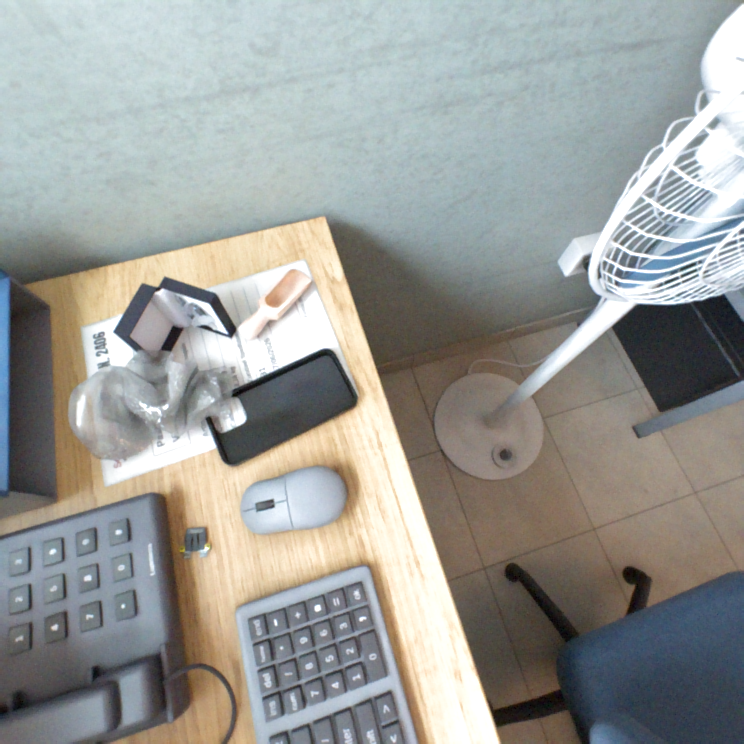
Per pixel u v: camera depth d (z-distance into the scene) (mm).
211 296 450
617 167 727
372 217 660
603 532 1149
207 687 392
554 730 985
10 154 419
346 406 493
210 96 426
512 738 978
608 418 1268
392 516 451
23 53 350
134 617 382
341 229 664
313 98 459
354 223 660
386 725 371
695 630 636
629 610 998
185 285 455
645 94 594
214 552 435
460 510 1163
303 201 589
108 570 396
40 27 338
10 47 344
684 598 669
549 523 1155
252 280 555
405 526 448
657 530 1153
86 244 545
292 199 580
